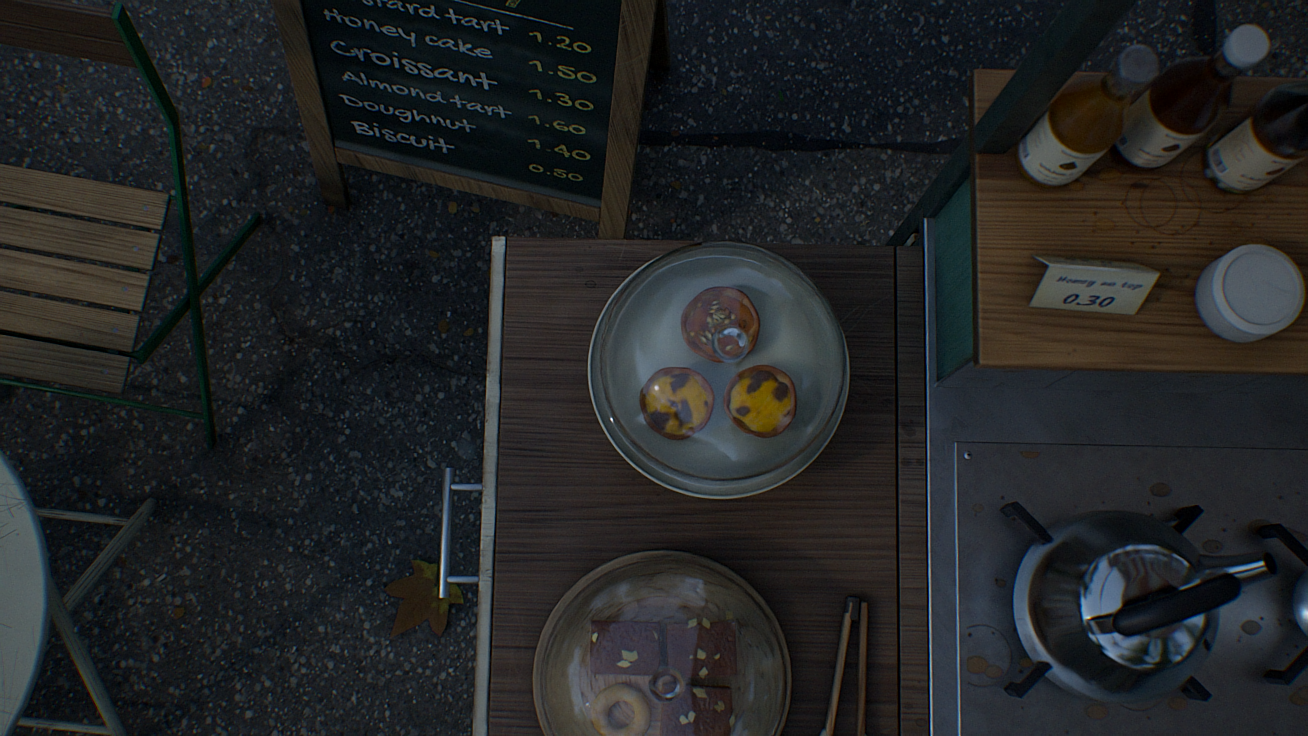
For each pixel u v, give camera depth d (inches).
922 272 65.94
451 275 102.19
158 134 103.22
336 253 102.20
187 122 103.43
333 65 86.19
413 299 101.83
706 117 104.68
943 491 64.32
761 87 105.18
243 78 104.10
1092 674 57.99
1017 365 55.78
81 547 98.32
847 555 63.72
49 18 71.95
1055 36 46.78
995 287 56.18
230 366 100.66
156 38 104.39
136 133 103.19
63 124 103.13
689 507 63.87
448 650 97.94
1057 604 58.20
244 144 103.30
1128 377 61.56
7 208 84.07
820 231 103.54
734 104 104.90
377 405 100.52
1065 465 64.51
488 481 63.80
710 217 103.46
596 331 61.42
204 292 101.45
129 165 102.79
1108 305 55.68
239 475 99.44
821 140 104.62
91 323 83.12
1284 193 57.17
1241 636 63.51
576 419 64.36
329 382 100.68
